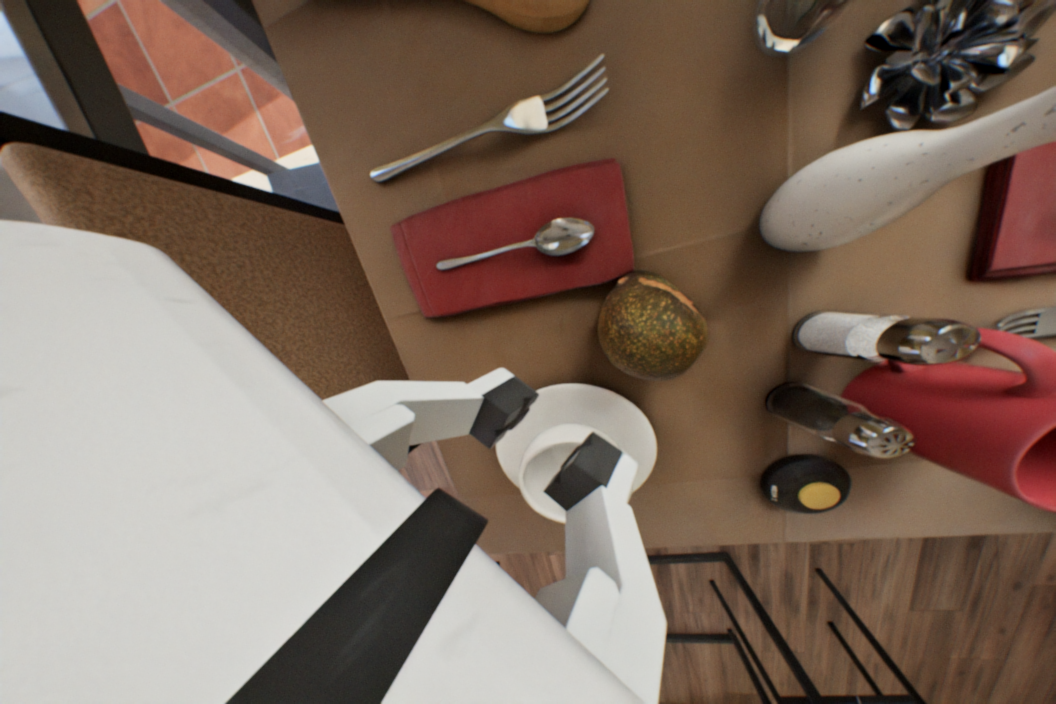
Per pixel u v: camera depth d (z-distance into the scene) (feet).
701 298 0.729
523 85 0.635
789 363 0.751
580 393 0.804
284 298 0.924
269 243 0.911
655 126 0.626
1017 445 0.459
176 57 2.861
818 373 0.749
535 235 0.669
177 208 0.726
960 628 3.811
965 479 0.786
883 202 0.430
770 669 4.600
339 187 0.764
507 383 0.243
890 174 0.407
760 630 4.344
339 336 1.079
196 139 1.838
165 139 3.150
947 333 0.453
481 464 1.011
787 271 0.682
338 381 1.045
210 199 0.791
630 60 0.596
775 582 3.996
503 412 0.214
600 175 0.641
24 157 0.547
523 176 0.694
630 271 0.698
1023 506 0.788
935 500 0.818
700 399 0.818
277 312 0.898
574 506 0.214
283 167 2.379
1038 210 0.557
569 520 0.213
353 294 1.169
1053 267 0.592
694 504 0.940
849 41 0.542
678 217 0.677
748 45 0.563
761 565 3.932
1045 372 0.450
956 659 3.994
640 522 0.996
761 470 0.865
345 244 1.174
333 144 0.731
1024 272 0.602
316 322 1.007
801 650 4.362
